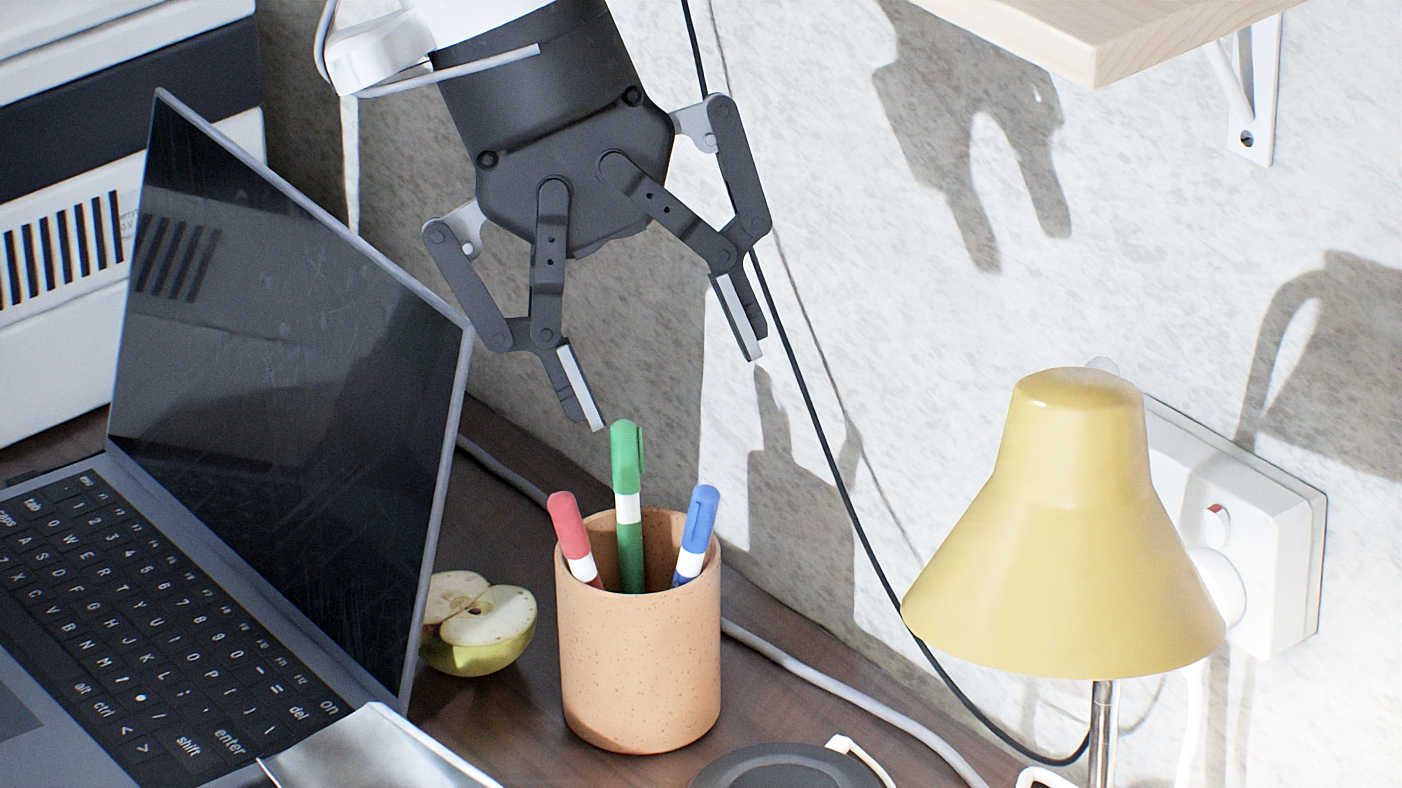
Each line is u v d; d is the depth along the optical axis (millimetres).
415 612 1900
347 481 1937
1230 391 1728
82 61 2083
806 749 1905
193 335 2043
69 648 1971
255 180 1981
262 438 1997
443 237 1563
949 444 1904
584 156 1569
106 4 2082
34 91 2069
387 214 2252
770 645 1983
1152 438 1737
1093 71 1382
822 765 1892
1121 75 1393
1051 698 1910
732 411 2043
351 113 2245
